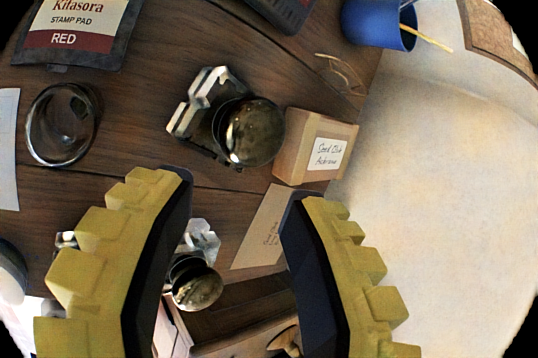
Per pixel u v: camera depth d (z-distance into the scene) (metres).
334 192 0.604
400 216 0.459
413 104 0.450
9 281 0.090
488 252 0.287
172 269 0.197
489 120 0.302
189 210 0.075
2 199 0.101
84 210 0.168
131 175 0.058
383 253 0.478
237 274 0.361
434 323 0.344
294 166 0.264
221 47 0.183
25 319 0.213
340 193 0.589
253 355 0.448
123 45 0.123
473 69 0.256
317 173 0.297
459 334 0.285
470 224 0.332
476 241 0.315
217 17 0.166
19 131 0.100
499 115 0.279
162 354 0.465
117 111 0.155
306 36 0.230
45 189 0.135
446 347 0.298
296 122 0.253
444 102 0.389
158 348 0.521
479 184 0.324
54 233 0.153
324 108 0.306
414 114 0.448
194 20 0.156
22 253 0.128
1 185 0.097
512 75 0.161
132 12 0.114
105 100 0.145
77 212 0.164
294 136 0.257
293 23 0.185
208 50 0.178
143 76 0.156
